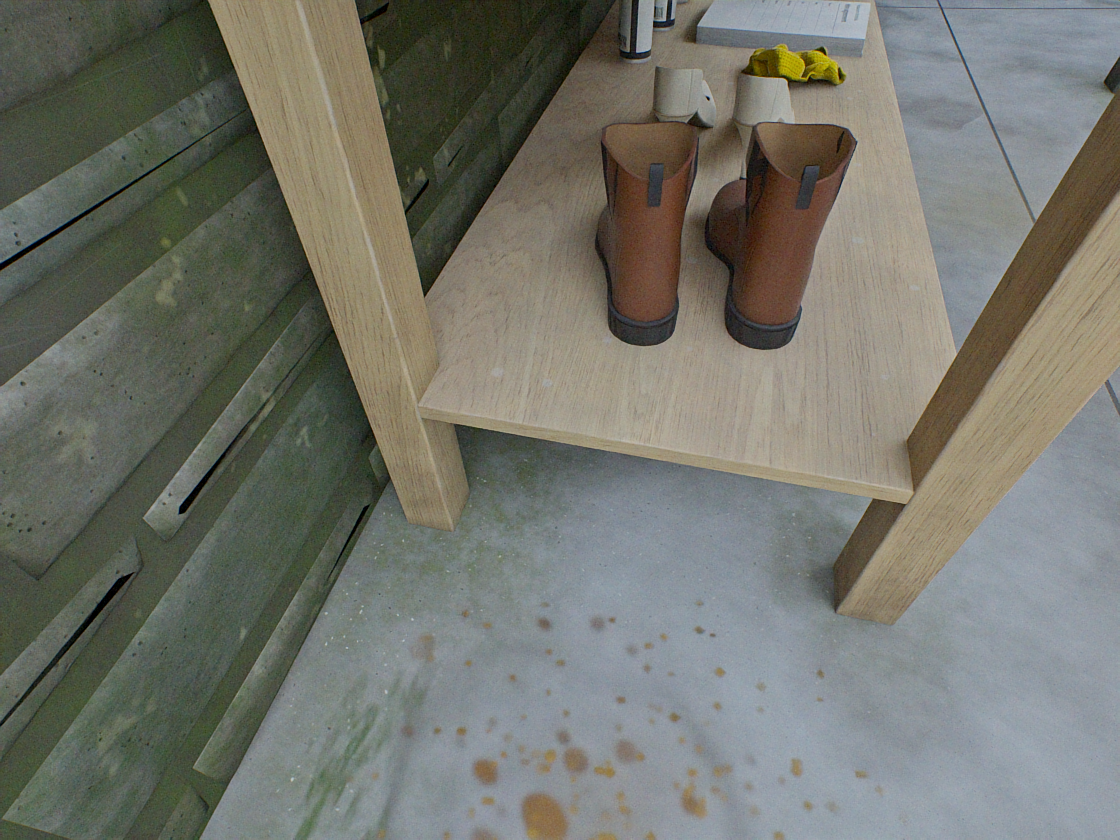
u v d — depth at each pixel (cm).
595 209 80.7
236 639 54.6
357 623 68.0
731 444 54.4
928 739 58.4
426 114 72.2
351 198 43.2
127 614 43.5
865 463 52.5
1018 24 181.6
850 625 65.9
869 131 92.9
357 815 56.0
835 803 55.3
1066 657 63.0
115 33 35.5
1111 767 56.7
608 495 77.9
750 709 60.7
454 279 71.7
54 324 35.2
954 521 51.5
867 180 83.4
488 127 93.1
